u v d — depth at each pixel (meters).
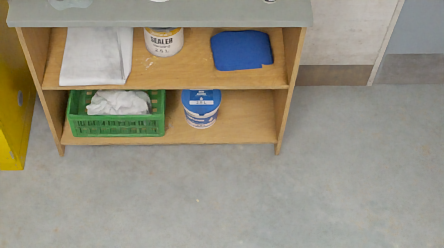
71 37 2.461
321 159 2.793
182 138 2.721
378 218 2.638
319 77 2.970
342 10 2.596
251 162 2.776
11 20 2.006
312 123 2.900
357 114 2.935
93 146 2.803
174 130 2.743
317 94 2.994
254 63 2.412
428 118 2.931
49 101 2.493
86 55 2.406
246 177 2.733
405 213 2.654
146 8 2.050
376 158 2.803
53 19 2.013
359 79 2.990
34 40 2.259
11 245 2.533
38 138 2.819
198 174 2.736
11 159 2.602
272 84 2.394
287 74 2.422
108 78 2.332
